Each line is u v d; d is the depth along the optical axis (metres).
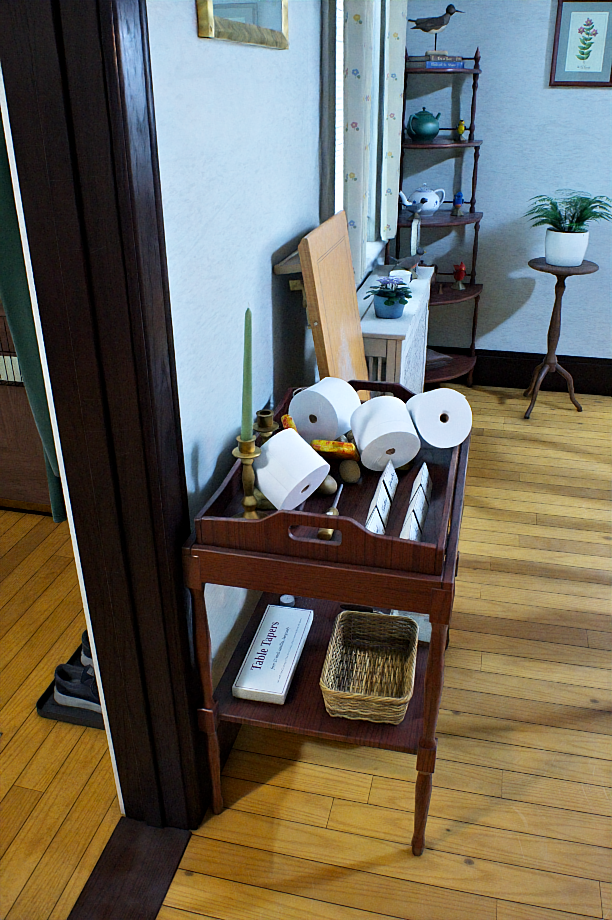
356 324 2.264
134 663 1.419
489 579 2.458
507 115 3.451
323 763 1.792
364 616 1.697
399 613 1.828
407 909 1.464
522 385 3.972
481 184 3.608
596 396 3.885
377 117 2.995
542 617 2.279
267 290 1.810
